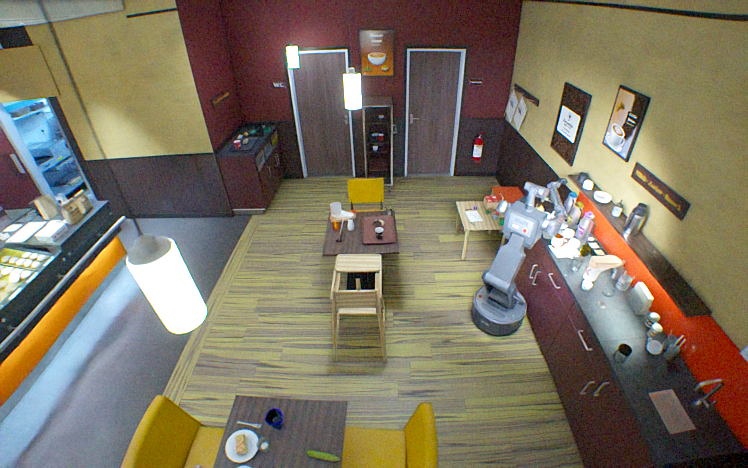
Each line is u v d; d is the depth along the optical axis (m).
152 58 3.569
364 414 2.578
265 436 1.759
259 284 3.786
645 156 2.264
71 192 5.705
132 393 2.625
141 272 0.761
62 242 2.923
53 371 2.717
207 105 4.105
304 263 4.078
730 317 1.543
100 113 3.924
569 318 2.433
